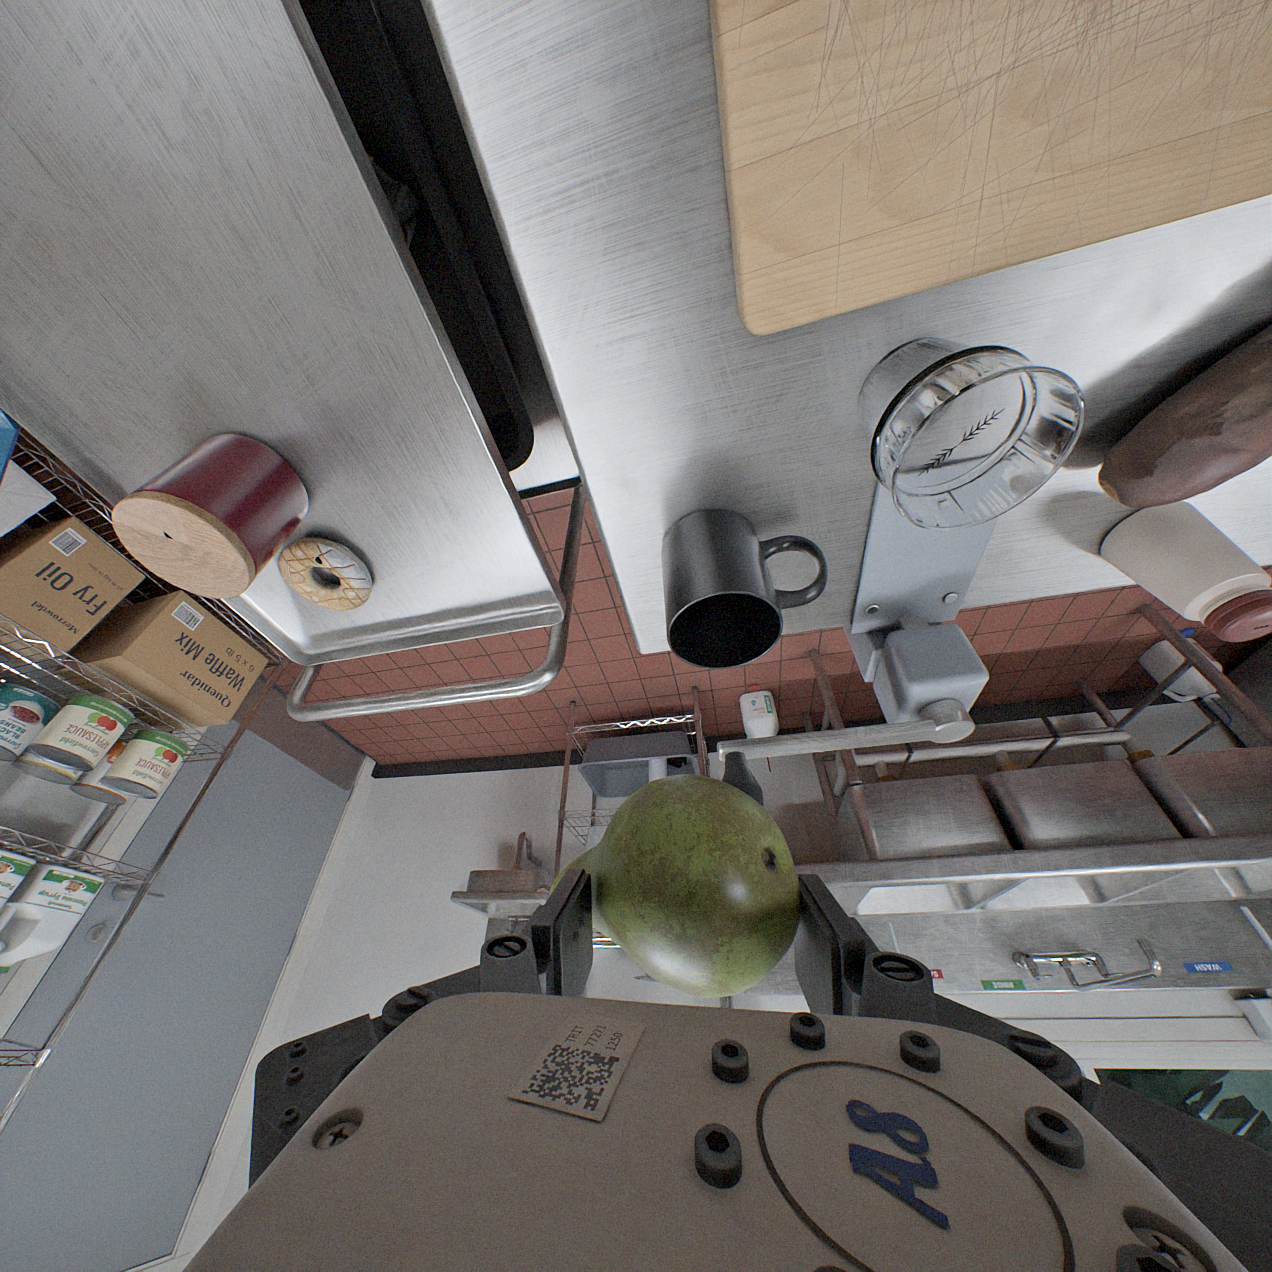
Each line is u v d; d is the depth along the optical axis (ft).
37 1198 3.879
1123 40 0.515
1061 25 0.512
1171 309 0.774
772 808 6.782
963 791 4.418
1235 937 4.332
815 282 0.737
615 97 0.631
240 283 1.058
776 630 1.058
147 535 1.178
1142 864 3.442
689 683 6.712
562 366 0.926
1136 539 1.076
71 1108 4.219
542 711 7.481
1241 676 5.338
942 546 1.191
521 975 0.295
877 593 1.331
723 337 0.870
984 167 0.614
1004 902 4.982
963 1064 0.179
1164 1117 0.191
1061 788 4.175
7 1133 3.791
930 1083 0.168
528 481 2.624
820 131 0.601
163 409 1.303
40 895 3.560
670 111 0.640
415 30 1.359
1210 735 5.683
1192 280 0.739
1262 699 5.136
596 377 0.940
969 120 0.580
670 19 0.572
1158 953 4.439
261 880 6.589
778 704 7.024
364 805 8.852
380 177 1.598
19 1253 3.705
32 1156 3.905
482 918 6.855
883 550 1.213
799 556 1.266
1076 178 0.613
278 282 1.057
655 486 1.128
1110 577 1.252
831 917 0.341
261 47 0.770
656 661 6.361
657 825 0.389
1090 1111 0.202
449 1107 0.164
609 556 1.306
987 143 0.596
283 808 7.146
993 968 4.770
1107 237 0.660
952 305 0.801
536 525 4.753
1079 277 0.752
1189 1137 0.181
